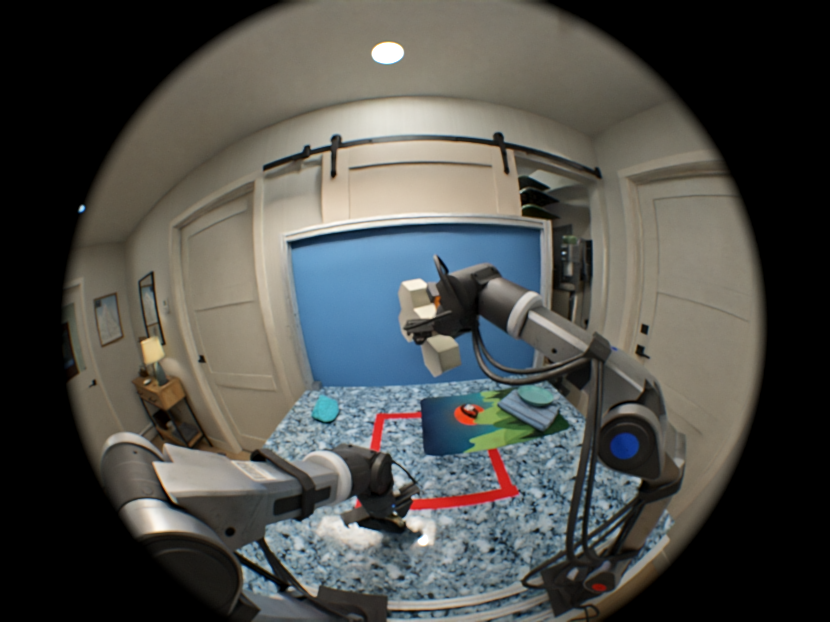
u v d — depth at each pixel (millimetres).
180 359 998
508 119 692
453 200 796
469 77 483
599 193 798
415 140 711
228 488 51
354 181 756
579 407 1210
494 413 684
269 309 923
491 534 273
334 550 243
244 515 50
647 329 727
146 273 770
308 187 785
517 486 384
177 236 775
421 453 543
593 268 1021
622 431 91
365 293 817
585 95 338
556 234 1416
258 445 1299
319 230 714
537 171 1423
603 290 969
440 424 661
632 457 79
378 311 838
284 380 1033
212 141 496
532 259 783
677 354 499
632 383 99
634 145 389
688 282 398
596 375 114
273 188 767
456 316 252
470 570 198
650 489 59
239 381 1123
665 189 370
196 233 829
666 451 59
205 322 1007
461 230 754
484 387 865
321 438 599
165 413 1105
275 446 532
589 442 94
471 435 594
